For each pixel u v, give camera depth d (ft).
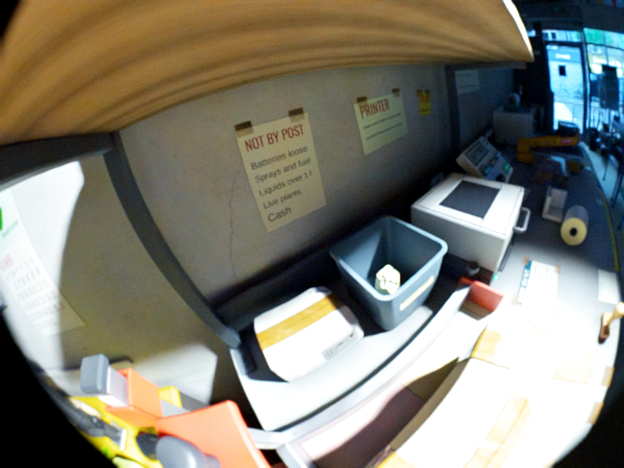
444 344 0.868
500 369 0.358
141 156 0.807
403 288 0.918
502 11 0.295
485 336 0.513
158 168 0.879
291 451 0.333
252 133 1.169
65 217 0.477
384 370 0.729
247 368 0.923
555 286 0.813
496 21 0.377
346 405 0.578
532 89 5.439
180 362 0.984
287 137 1.305
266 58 0.588
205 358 1.132
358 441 0.433
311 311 1.092
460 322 0.963
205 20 0.222
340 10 0.337
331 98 1.439
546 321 0.648
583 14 3.500
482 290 0.962
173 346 0.959
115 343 0.617
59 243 0.423
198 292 0.943
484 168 1.711
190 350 1.050
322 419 0.513
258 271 1.347
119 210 0.747
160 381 0.821
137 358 0.725
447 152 2.624
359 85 1.558
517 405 0.186
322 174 1.517
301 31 0.422
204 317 0.922
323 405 0.688
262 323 1.036
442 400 0.365
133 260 0.810
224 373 1.248
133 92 0.338
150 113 0.656
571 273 0.798
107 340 0.570
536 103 5.259
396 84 1.800
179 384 0.945
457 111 2.175
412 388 0.675
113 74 0.200
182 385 0.964
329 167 1.541
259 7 0.248
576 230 0.990
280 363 0.782
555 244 1.125
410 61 1.415
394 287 1.254
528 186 2.035
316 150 1.451
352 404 0.579
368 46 0.730
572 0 3.602
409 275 1.487
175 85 0.478
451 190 1.496
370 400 0.657
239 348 1.075
